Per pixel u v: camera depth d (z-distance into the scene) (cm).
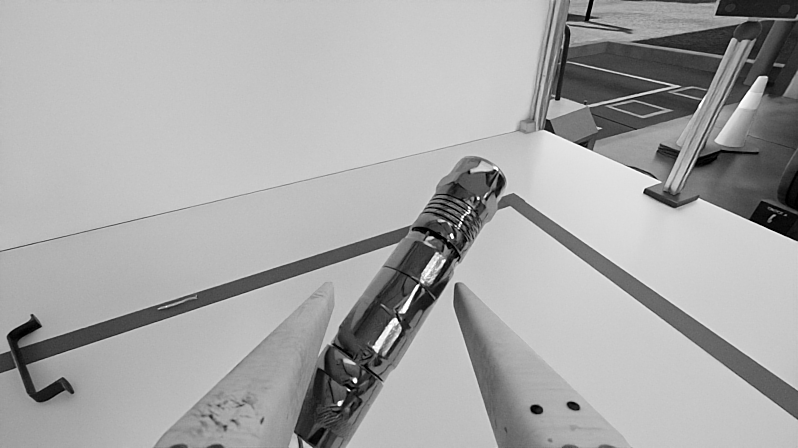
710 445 31.1
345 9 61.4
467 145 85.8
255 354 9.0
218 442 6.2
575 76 417.4
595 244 53.8
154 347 42.2
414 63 71.4
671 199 60.7
